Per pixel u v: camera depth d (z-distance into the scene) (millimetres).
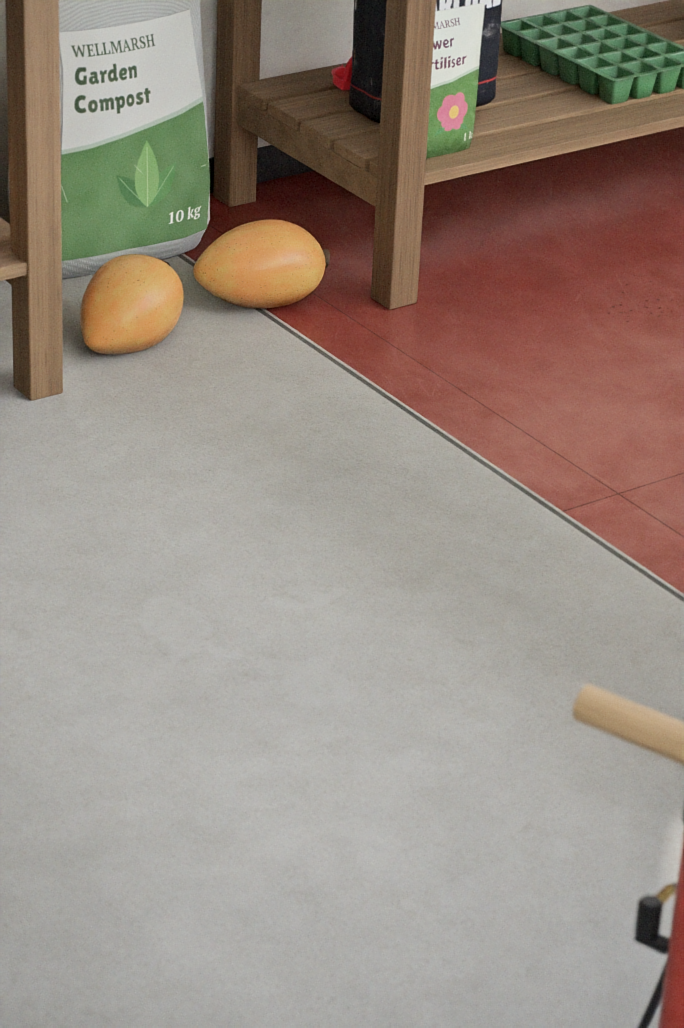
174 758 3007
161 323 3891
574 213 4487
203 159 4190
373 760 3021
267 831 2892
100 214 4111
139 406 3780
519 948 2732
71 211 4086
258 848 2864
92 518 3487
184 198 4186
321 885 2811
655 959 2726
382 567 3408
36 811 2906
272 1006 2634
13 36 3531
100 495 3543
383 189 4036
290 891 2800
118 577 3356
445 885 2821
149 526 3475
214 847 2862
